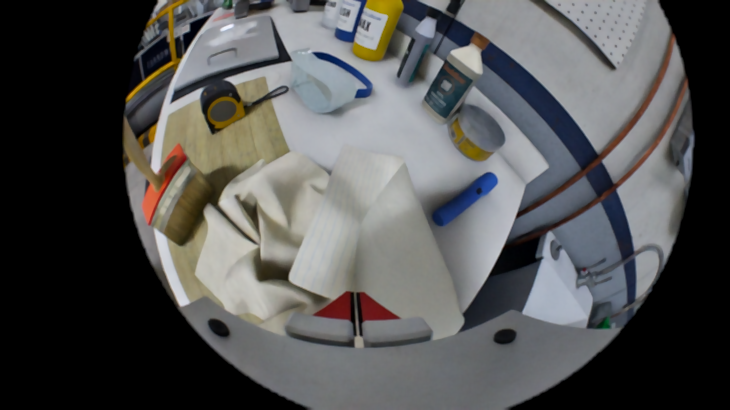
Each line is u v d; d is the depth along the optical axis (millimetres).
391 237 145
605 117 219
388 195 160
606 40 152
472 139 326
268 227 122
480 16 352
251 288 66
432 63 469
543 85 315
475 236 239
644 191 128
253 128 198
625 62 137
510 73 362
